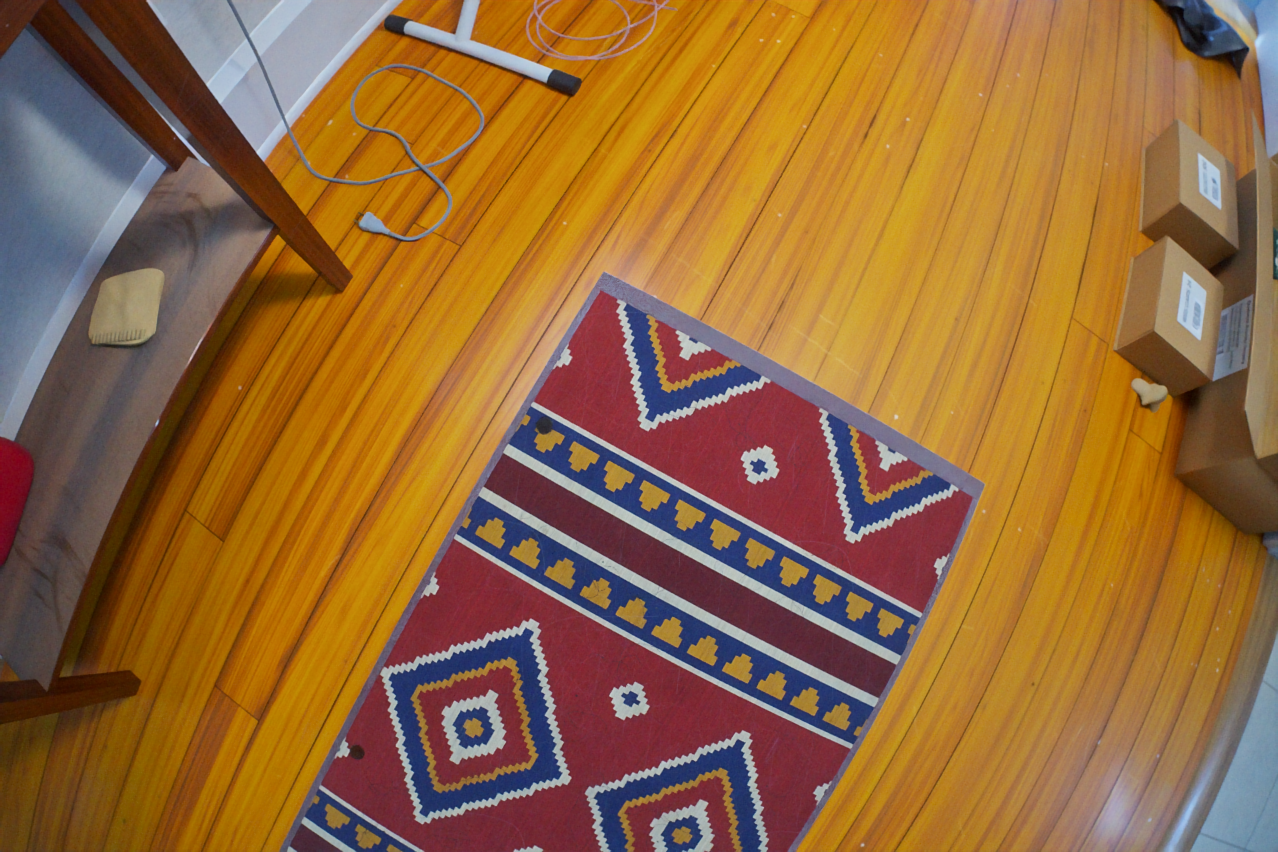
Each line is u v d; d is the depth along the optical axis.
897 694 0.830
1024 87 1.029
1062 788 0.792
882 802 0.799
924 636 0.845
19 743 0.780
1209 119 1.047
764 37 1.032
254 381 0.910
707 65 1.017
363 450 0.892
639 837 0.788
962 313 0.935
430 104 1.001
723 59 1.020
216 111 0.525
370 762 0.803
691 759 0.810
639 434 0.892
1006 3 1.077
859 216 0.963
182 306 0.702
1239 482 0.766
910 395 0.910
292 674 0.830
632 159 0.978
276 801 0.791
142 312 0.689
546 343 0.921
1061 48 1.058
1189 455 0.862
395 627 0.841
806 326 0.928
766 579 0.856
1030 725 0.815
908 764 0.809
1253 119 0.749
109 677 0.756
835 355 0.920
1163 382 0.900
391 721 0.816
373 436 0.895
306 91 0.991
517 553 0.861
